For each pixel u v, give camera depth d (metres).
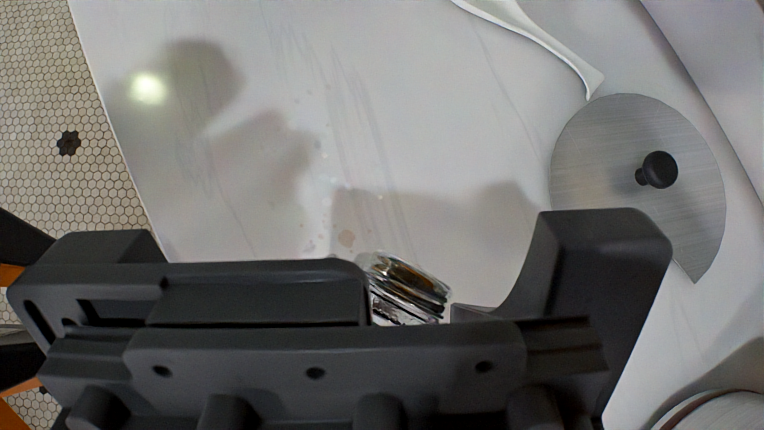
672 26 0.317
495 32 0.317
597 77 0.301
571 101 0.312
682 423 0.246
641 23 0.331
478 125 0.303
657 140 0.304
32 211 1.146
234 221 0.280
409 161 0.296
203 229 0.278
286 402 0.054
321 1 0.311
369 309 0.063
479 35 0.316
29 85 1.207
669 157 0.274
